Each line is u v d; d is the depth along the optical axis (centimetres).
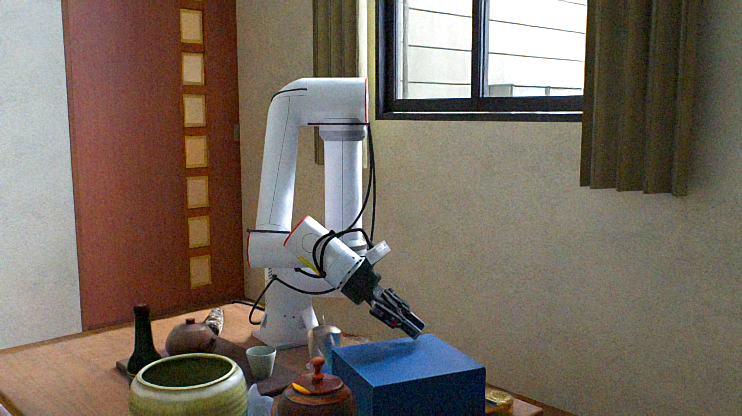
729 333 175.6
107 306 303.5
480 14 224.8
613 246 196.7
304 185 301.3
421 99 252.1
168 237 320.2
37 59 269.2
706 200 176.5
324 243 130.4
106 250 300.6
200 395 99.4
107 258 301.3
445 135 238.9
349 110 159.7
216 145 332.7
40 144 273.1
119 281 306.1
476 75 227.6
